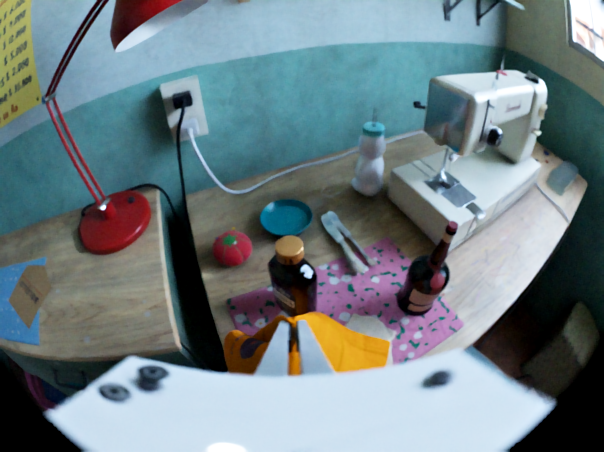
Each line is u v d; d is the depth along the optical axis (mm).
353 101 684
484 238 461
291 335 143
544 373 491
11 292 288
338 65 617
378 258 459
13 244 401
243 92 565
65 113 419
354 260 445
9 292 285
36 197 454
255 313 389
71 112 425
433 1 611
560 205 489
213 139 592
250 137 625
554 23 532
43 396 445
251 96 577
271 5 491
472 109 343
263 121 617
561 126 674
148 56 448
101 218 461
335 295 408
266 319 380
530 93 409
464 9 661
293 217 535
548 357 512
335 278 434
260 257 479
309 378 54
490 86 369
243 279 442
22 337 216
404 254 460
